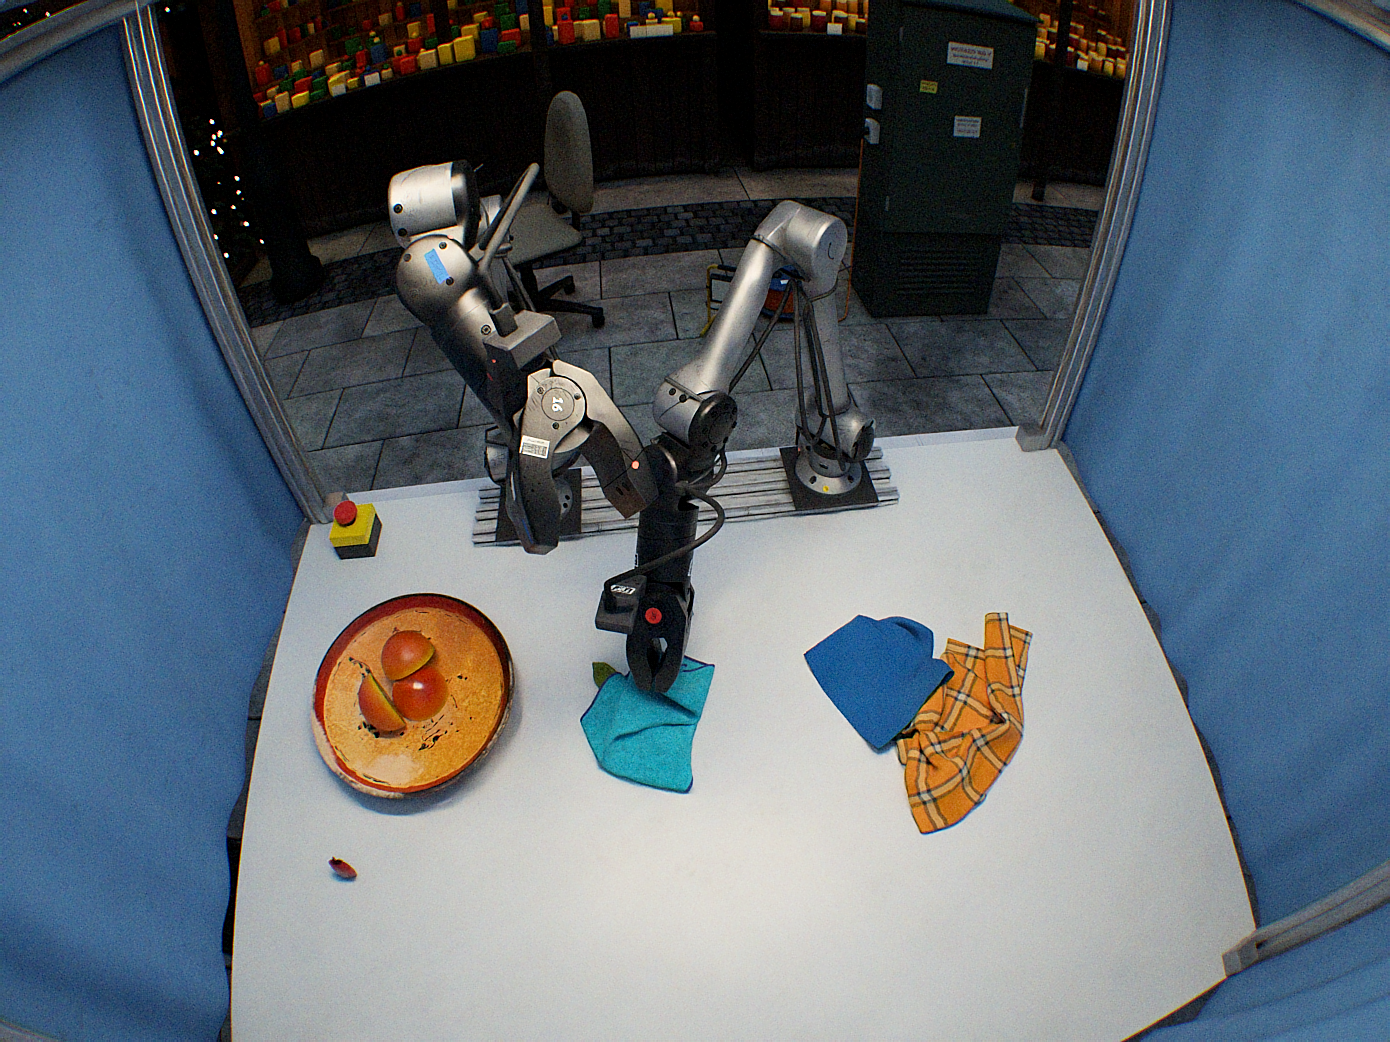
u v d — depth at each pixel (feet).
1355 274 1.355
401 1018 1.850
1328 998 0.681
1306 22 1.111
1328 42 1.054
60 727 1.411
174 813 1.952
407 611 2.993
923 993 1.894
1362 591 1.457
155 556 2.183
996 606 3.029
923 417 7.994
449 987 1.963
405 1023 1.837
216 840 2.192
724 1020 1.899
